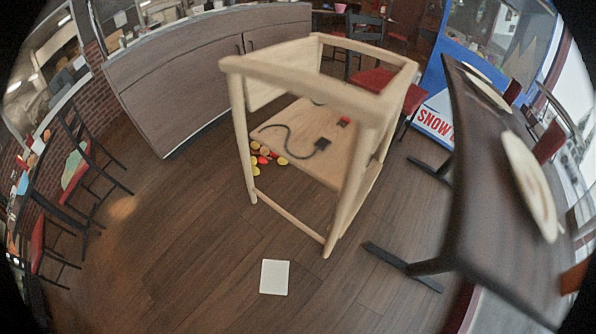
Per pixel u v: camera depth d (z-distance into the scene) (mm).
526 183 104
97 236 655
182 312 533
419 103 718
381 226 829
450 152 1163
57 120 588
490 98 252
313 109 571
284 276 692
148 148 1164
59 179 802
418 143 1203
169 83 726
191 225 815
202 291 618
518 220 82
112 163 1070
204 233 795
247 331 526
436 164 1079
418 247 744
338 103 211
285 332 535
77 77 670
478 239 82
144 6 4058
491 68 494
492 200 101
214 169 1036
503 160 134
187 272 663
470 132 161
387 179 1001
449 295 549
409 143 1197
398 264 665
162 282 605
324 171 421
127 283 541
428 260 524
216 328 515
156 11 1732
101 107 1219
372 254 745
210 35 753
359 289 649
